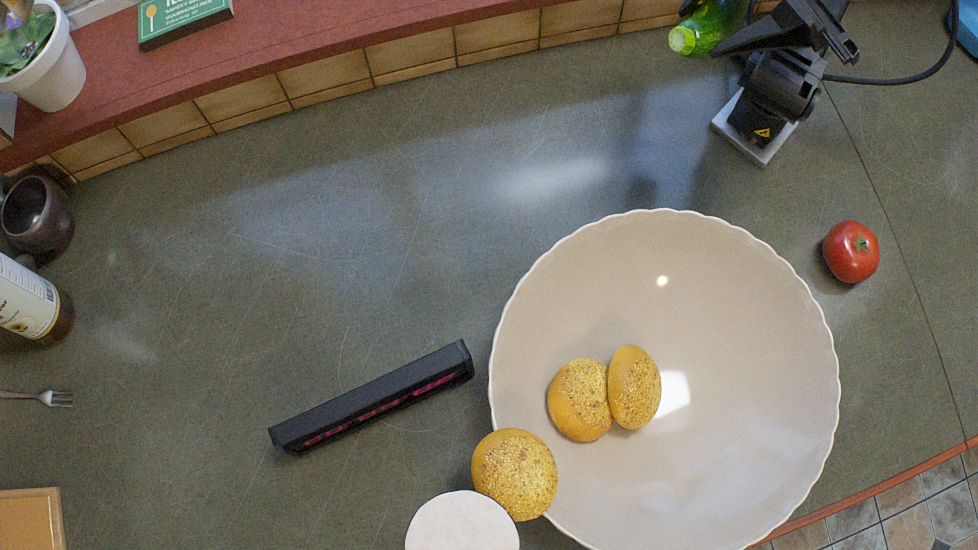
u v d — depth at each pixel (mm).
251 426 671
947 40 805
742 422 626
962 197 729
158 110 671
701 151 751
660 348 665
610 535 557
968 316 683
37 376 690
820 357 591
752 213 727
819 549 1435
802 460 568
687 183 739
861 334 682
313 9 679
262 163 761
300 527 639
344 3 680
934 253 708
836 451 646
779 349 623
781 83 617
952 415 650
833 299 695
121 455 662
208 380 686
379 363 688
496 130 764
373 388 607
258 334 700
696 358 659
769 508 555
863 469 638
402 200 741
